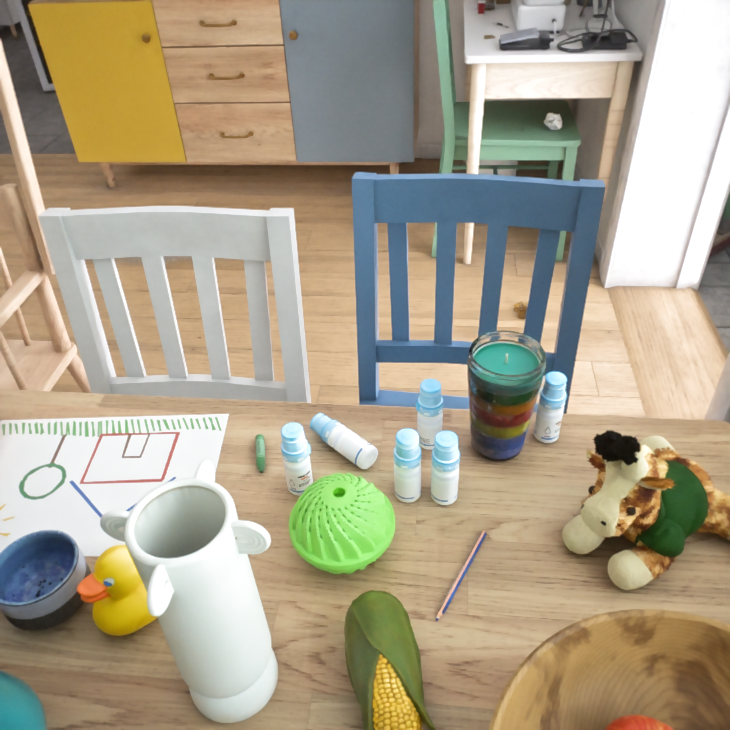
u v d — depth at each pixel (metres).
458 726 0.559
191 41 2.674
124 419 0.865
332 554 0.625
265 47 2.657
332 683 0.591
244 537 0.462
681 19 1.808
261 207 2.962
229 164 3.051
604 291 2.341
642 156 2.051
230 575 0.463
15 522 0.744
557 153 2.271
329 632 0.628
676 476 0.655
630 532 0.662
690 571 0.660
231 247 1.031
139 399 0.894
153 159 3.014
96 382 1.175
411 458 0.698
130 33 2.681
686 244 2.217
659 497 0.618
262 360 1.145
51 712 0.583
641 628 0.540
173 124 2.900
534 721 0.518
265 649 0.548
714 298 2.279
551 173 2.677
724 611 0.626
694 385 1.932
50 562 0.680
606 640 0.541
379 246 2.651
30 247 1.181
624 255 2.267
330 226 2.798
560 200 1.034
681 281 2.291
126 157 3.022
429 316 2.273
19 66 4.907
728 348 2.072
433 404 0.755
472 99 2.131
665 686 0.545
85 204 3.068
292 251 1.006
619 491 0.575
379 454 0.798
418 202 1.085
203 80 2.766
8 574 0.650
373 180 1.066
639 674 0.549
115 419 0.866
